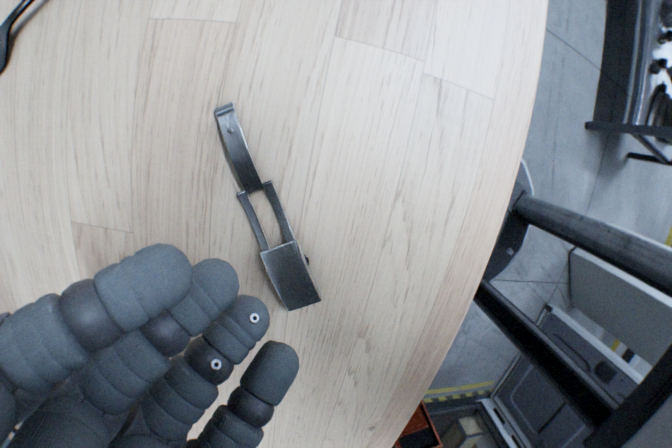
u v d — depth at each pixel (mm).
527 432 1249
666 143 868
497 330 1440
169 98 102
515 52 114
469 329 1389
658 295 760
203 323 53
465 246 147
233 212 123
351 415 185
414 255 144
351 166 124
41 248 110
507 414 1469
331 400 175
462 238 145
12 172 94
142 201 114
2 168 91
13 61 76
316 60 106
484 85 119
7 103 82
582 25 905
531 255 1289
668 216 1504
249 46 100
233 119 106
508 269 1290
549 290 1416
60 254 114
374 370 170
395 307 154
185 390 52
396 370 173
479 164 132
